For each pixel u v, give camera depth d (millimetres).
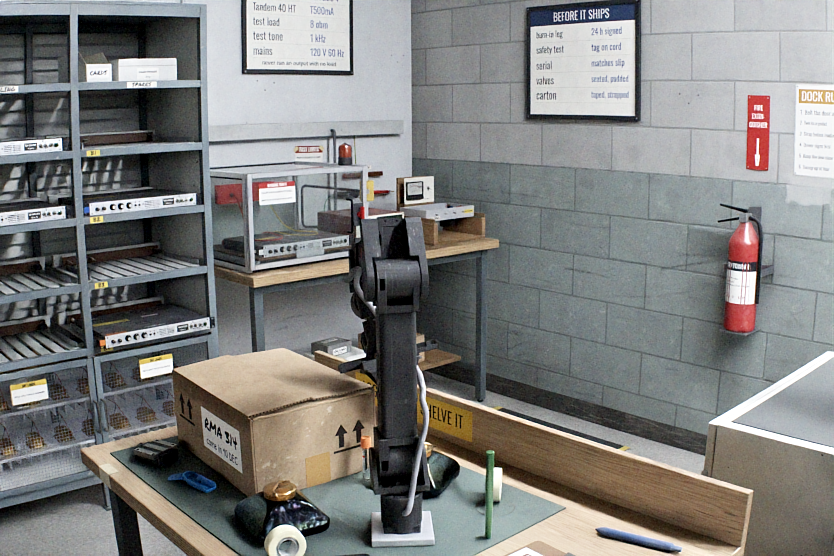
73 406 2876
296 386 1416
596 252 3839
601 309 3859
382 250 1178
